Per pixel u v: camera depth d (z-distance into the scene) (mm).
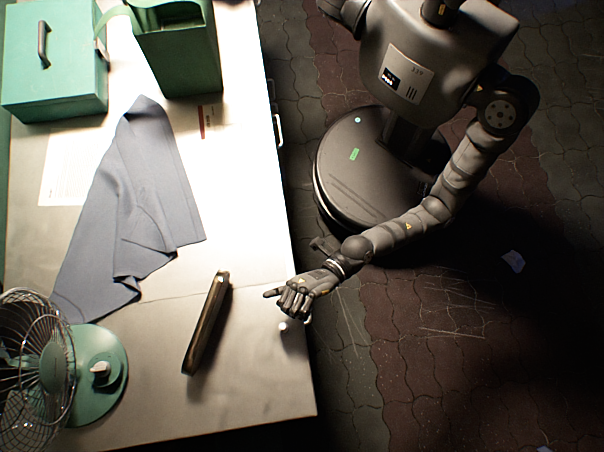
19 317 730
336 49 2187
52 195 1094
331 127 1761
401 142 1633
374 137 1746
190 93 1169
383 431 1667
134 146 1124
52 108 1110
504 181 1975
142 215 1072
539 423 1676
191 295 1021
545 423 1676
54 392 710
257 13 2252
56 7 1157
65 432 934
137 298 1019
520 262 1860
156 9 1227
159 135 1142
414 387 1714
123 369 955
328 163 1712
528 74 2145
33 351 734
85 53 1114
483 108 953
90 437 931
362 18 1011
